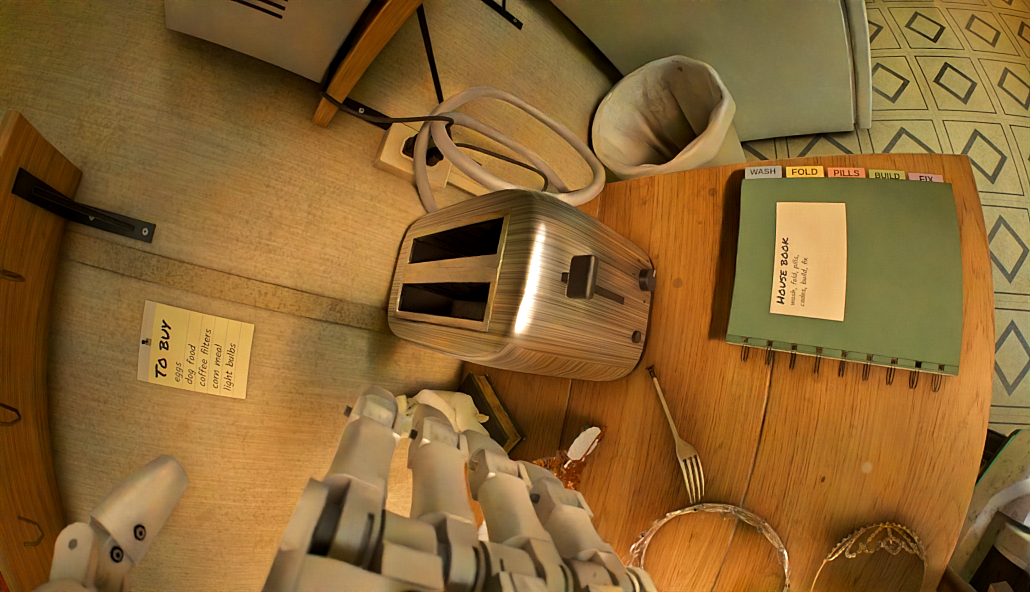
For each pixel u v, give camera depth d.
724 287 0.332
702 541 0.283
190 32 0.215
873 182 0.216
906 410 0.182
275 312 0.396
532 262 0.263
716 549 0.271
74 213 0.174
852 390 0.224
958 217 0.159
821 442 0.234
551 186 0.757
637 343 0.350
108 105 0.181
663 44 0.704
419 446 0.089
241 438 0.357
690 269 0.362
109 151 0.200
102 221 0.209
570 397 0.439
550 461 0.347
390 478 0.519
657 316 0.380
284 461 0.399
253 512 0.356
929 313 0.170
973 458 0.119
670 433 0.340
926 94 0.524
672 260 0.379
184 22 0.195
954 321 0.151
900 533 0.144
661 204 0.401
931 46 0.461
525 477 0.099
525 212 0.274
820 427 0.238
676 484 0.321
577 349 0.296
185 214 0.298
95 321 0.211
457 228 0.343
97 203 0.201
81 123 0.155
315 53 0.306
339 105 0.331
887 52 0.608
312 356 0.435
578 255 0.265
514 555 0.058
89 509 0.165
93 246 0.202
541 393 0.473
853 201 0.231
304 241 0.419
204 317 0.324
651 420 0.358
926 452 0.158
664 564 0.301
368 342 0.495
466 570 0.050
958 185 0.156
